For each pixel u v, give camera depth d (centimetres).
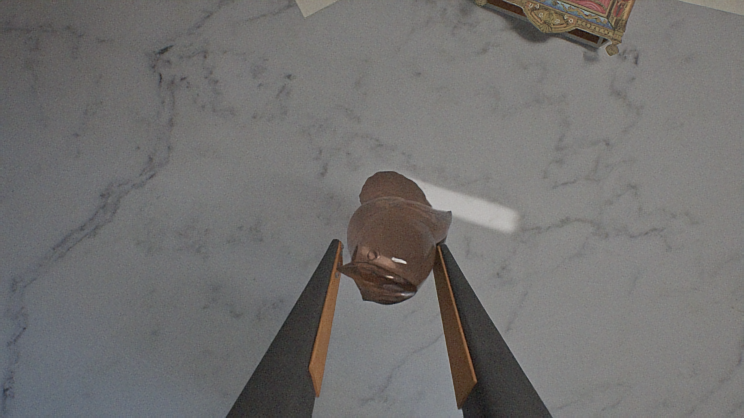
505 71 35.9
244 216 36.8
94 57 36.0
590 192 36.5
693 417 37.8
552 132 36.2
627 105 36.0
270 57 35.9
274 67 36.0
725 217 36.6
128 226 36.9
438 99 36.1
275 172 36.6
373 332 37.4
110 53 36.0
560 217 36.7
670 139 36.2
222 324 37.4
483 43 35.8
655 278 37.0
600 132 36.2
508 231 36.8
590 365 37.5
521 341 37.4
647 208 36.6
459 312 9.8
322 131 36.3
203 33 35.8
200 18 35.8
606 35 32.7
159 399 37.9
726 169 36.4
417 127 36.3
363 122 36.2
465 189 36.6
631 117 36.1
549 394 37.7
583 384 37.6
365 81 36.0
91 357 37.7
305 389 7.8
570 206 36.6
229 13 35.7
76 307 37.4
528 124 36.2
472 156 36.4
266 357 8.3
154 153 36.5
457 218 36.7
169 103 36.2
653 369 37.5
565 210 36.6
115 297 37.3
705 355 37.4
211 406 37.9
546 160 36.4
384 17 35.7
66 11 35.8
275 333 37.5
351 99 36.1
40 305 37.4
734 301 37.1
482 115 36.2
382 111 36.2
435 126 36.2
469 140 36.3
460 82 36.0
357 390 37.8
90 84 36.2
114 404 38.0
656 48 35.7
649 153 36.3
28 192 36.8
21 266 37.2
